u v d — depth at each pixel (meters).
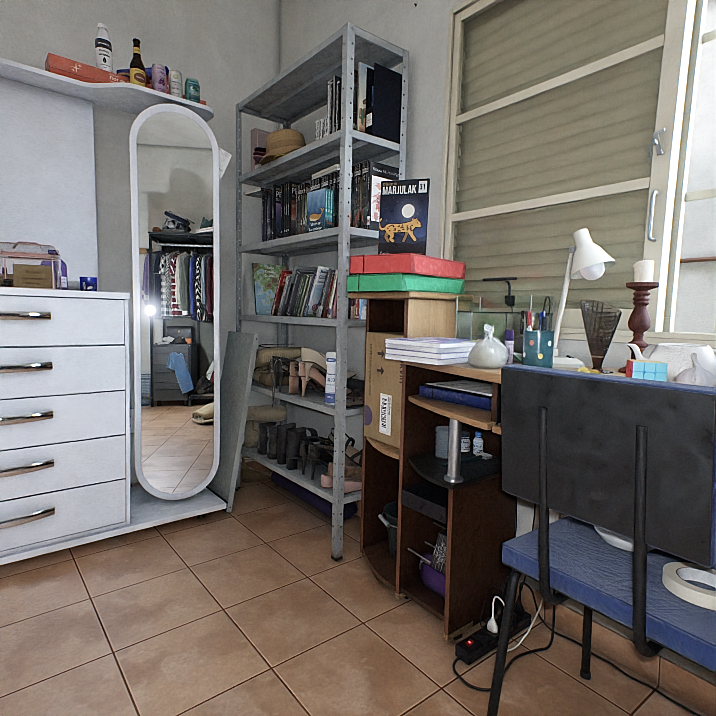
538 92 1.572
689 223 2.845
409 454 1.639
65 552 1.961
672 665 1.317
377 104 1.869
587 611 1.327
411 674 1.344
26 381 1.772
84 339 1.877
